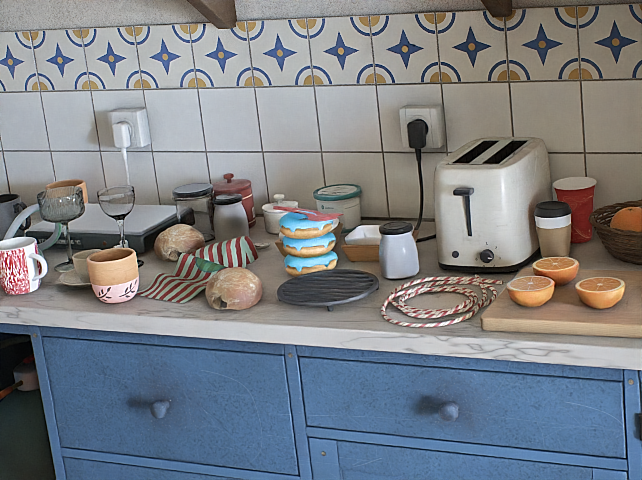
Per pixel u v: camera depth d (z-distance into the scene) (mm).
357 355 2311
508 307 2226
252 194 2922
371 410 2332
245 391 2437
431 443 2299
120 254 2574
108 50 3052
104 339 2544
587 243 2570
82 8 3060
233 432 2477
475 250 2452
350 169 2877
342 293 2396
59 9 3088
